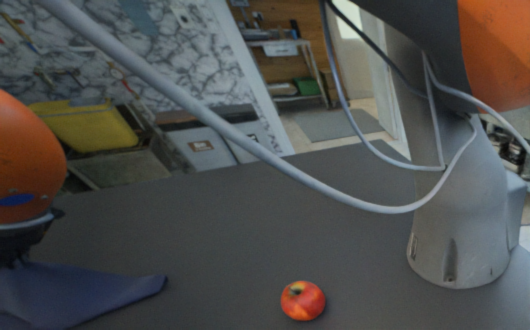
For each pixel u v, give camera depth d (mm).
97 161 1750
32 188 243
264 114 2416
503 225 463
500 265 499
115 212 613
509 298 477
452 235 420
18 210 257
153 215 611
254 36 3318
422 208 420
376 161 866
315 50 4050
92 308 414
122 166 1841
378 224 620
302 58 4026
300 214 636
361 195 710
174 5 1769
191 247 539
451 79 257
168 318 420
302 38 3764
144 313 425
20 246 322
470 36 202
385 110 3339
